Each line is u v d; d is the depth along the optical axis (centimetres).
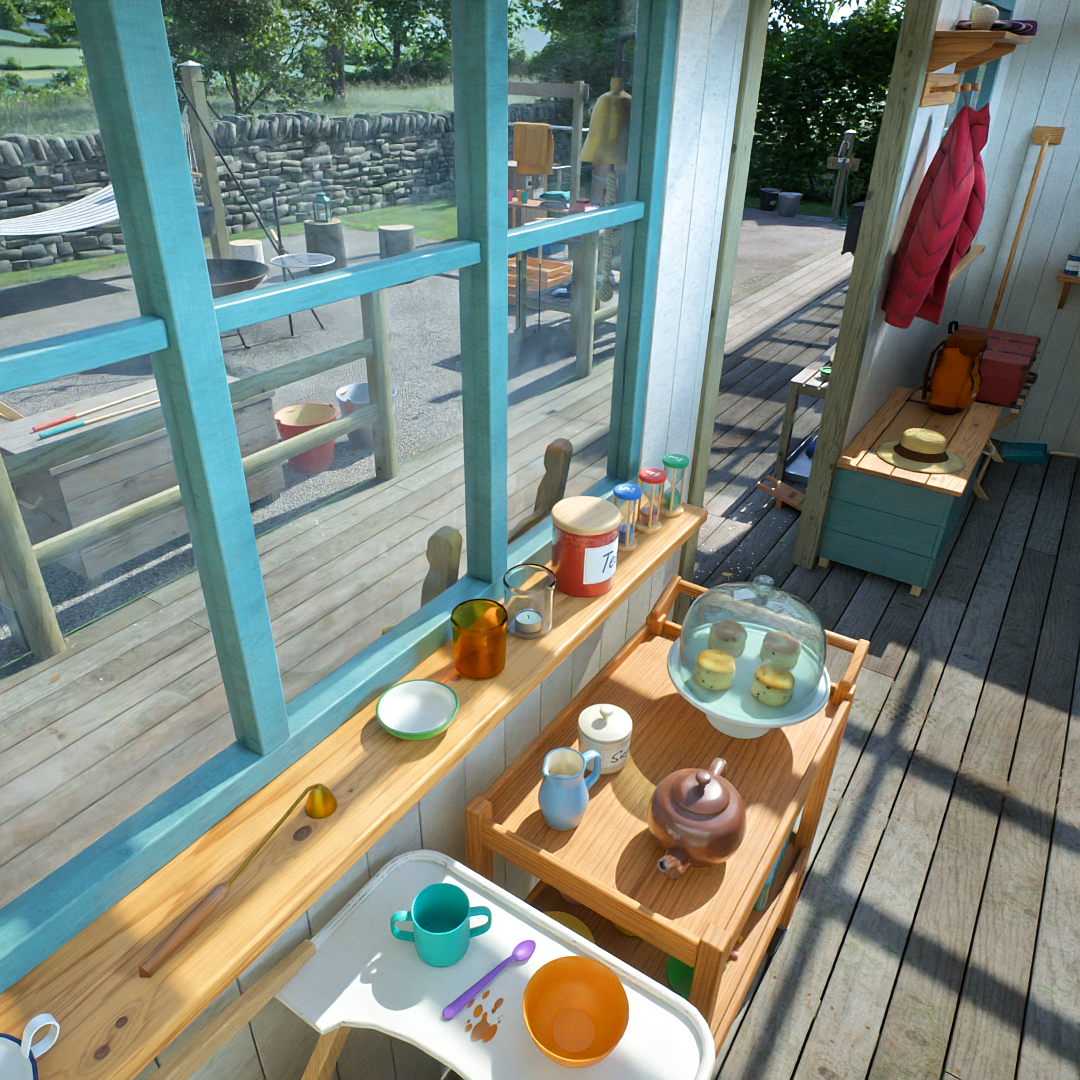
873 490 299.3
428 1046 92.5
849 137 1031.0
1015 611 301.3
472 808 121.2
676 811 113.3
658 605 163.7
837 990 176.0
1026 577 321.8
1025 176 387.5
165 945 73.0
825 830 213.3
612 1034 92.3
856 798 222.5
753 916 154.1
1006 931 188.9
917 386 429.6
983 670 271.3
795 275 778.9
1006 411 433.7
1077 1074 162.0
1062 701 258.6
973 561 331.5
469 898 109.0
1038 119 376.0
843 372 284.6
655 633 164.5
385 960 101.2
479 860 125.2
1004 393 356.4
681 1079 90.0
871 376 315.2
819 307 676.8
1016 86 375.5
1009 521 361.7
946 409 342.2
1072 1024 170.6
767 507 368.2
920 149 270.9
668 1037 93.9
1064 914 193.0
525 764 132.5
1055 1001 174.8
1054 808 221.2
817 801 159.3
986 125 259.4
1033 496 383.5
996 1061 163.9
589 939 145.7
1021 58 370.4
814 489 308.4
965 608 305.3
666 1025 95.1
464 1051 92.1
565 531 119.9
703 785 114.1
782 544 340.1
